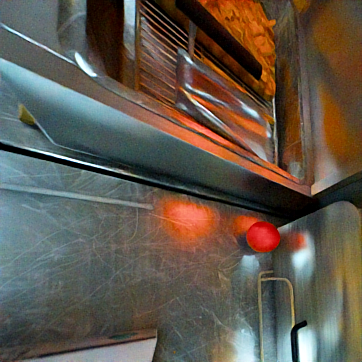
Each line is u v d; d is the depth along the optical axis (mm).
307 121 405
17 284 172
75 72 140
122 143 194
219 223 336
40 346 170
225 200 352
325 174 378
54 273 189
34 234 182
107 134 181
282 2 386
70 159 204
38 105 147
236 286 351
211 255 319
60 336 188
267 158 380
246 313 363
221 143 230
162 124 183
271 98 395
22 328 172
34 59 126
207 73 256
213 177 277
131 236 238
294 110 391
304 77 412
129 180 255
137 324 235
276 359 413
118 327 222
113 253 224
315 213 295
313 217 299
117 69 215
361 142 311
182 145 203
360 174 307
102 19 176
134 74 231
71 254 199
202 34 277
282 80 422
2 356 148
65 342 183
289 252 352
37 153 190
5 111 175
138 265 241
